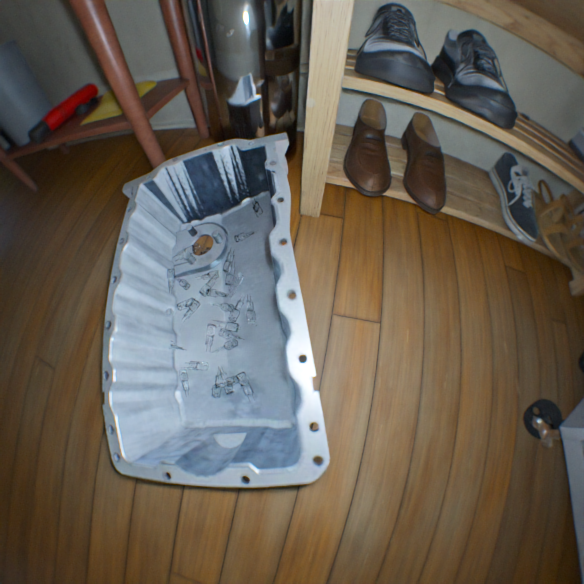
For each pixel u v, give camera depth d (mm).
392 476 262
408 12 171
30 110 304
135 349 254
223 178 353
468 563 177
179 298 359
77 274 385
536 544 163
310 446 164
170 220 383
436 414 295
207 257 364
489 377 312
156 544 208
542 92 239
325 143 280
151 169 501
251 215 379
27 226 453
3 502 177
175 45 298
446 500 237
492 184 409
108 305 237
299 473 156
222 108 334
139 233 302
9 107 252
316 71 190
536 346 328
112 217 442
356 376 323
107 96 353
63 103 329
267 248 345
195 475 162
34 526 175
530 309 360
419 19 236
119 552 190
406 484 256
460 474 252
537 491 211
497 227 359
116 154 547
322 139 275
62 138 323
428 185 335
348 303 366
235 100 315
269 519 240
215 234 351
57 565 151
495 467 248
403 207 449
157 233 341
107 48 171
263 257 343
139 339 260
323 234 416
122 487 243
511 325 348
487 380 311
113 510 223
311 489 260
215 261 363
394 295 372
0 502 175
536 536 170
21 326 335
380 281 381
